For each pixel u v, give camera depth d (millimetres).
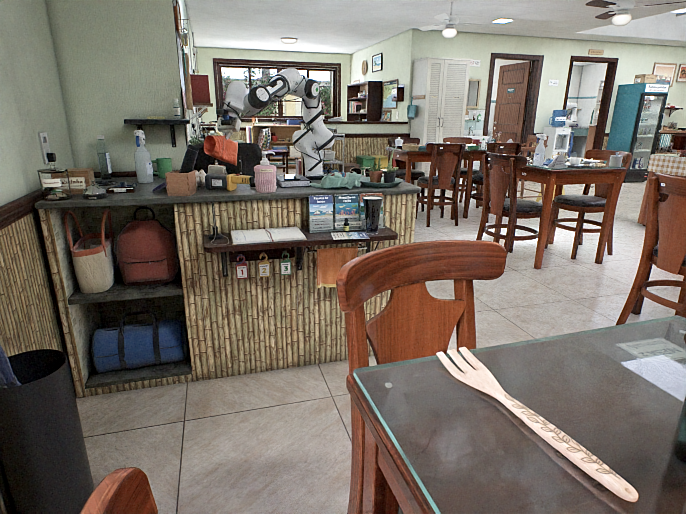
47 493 1246
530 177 3493
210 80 9189
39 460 1211
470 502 446
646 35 7447
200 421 1735
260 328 2002
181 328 2010
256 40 8121
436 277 1008
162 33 2117
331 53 9686
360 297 871
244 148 2494
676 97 8618
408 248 973
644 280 2449
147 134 2229
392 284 955
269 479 1463
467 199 5138
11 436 1171
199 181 1954
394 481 587
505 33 7186
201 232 1802
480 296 2964
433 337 1035
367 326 909
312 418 1759
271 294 1967
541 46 7518
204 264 1844
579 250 4007
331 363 2149
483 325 2554
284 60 9466
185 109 2299
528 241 4279
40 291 1642
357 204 1898
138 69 2134
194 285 1859
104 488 336
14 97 1563
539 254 3456
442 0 5164
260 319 1989
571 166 3349
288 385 1971
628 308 2495
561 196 3848
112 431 1676
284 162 9113
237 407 1820
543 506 443
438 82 6687
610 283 3219
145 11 2072
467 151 4991
